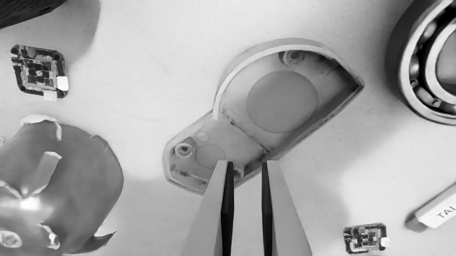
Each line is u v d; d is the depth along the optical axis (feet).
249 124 0.682
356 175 0.749
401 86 0.565
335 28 0.582
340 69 0.596
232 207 0.370
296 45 0.535
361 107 0.659
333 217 0.822
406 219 0.809
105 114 0.706
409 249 0.864
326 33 0.587
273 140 0.699
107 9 0.590
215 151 0.725
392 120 0.670
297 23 0.581
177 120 0.703
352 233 0.833
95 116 0.711
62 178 0.621
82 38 0.621
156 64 0.639
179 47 0.618
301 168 0.748
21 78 0.661
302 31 0.588
